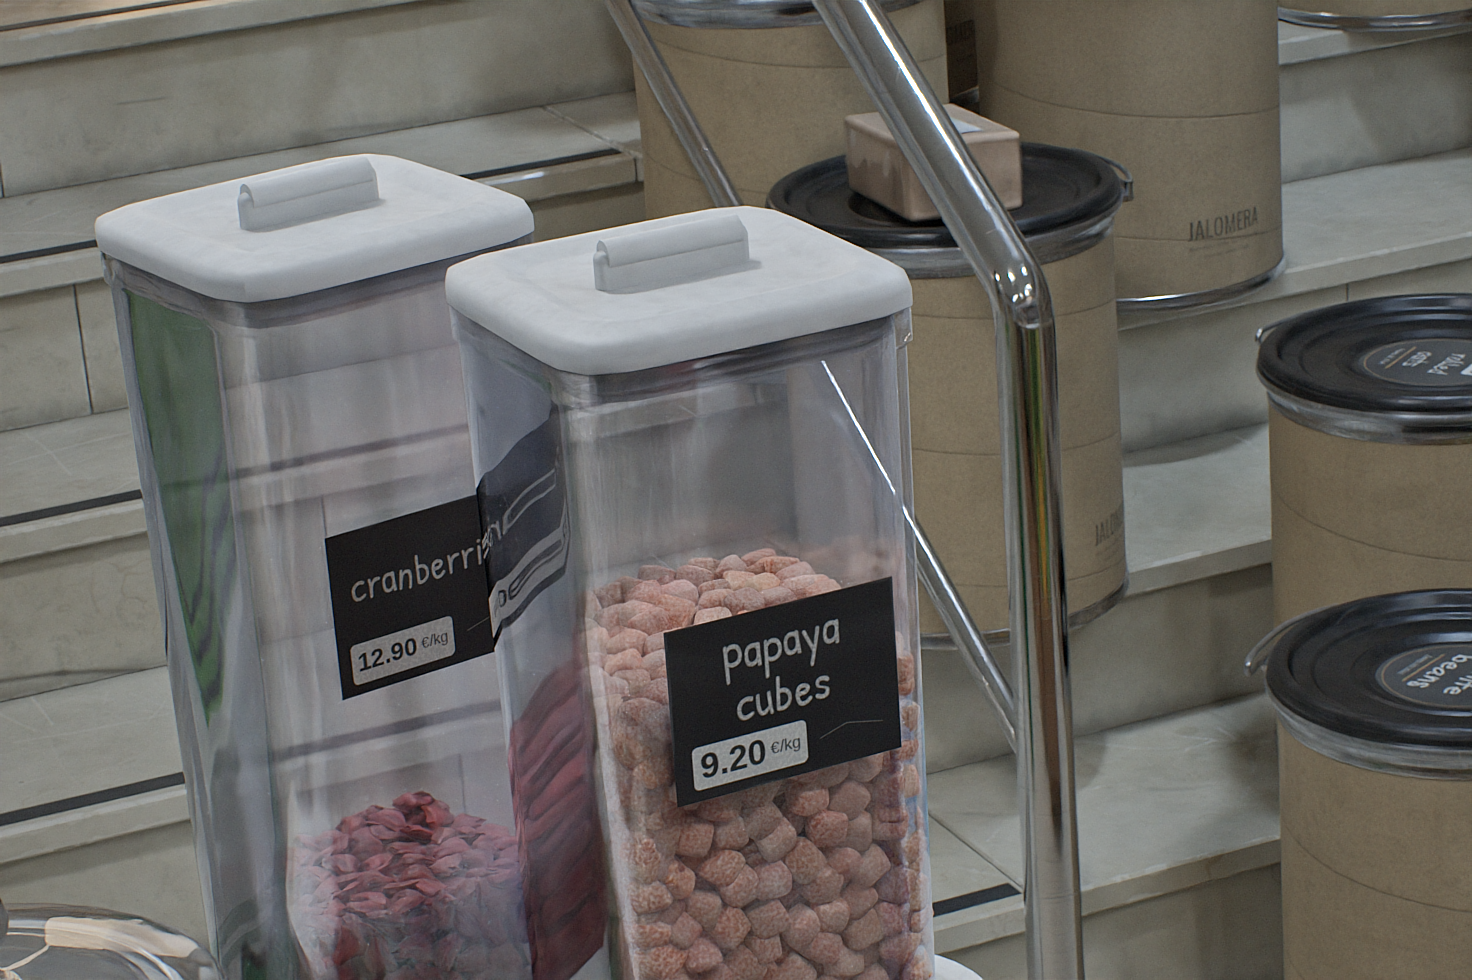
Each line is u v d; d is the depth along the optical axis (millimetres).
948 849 3530
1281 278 4029
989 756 3722
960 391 3446
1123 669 3759
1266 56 3903
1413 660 3316
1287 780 3280
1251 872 3532
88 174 4046
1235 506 3853
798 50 3654
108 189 4019
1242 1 3847
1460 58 4419
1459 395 3390
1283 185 4360
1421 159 4426
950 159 3054
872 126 3503
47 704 3569
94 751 3450
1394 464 3429
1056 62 3850
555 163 3981
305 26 4099
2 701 3584
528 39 4212
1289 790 3278
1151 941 3506
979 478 3476
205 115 4081
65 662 3598
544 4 4208
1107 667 3750
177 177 4047
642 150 3839
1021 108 3898
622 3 3688
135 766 3409
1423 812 3155
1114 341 3554
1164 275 3902
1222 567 3749
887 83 3113
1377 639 3360
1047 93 3867
